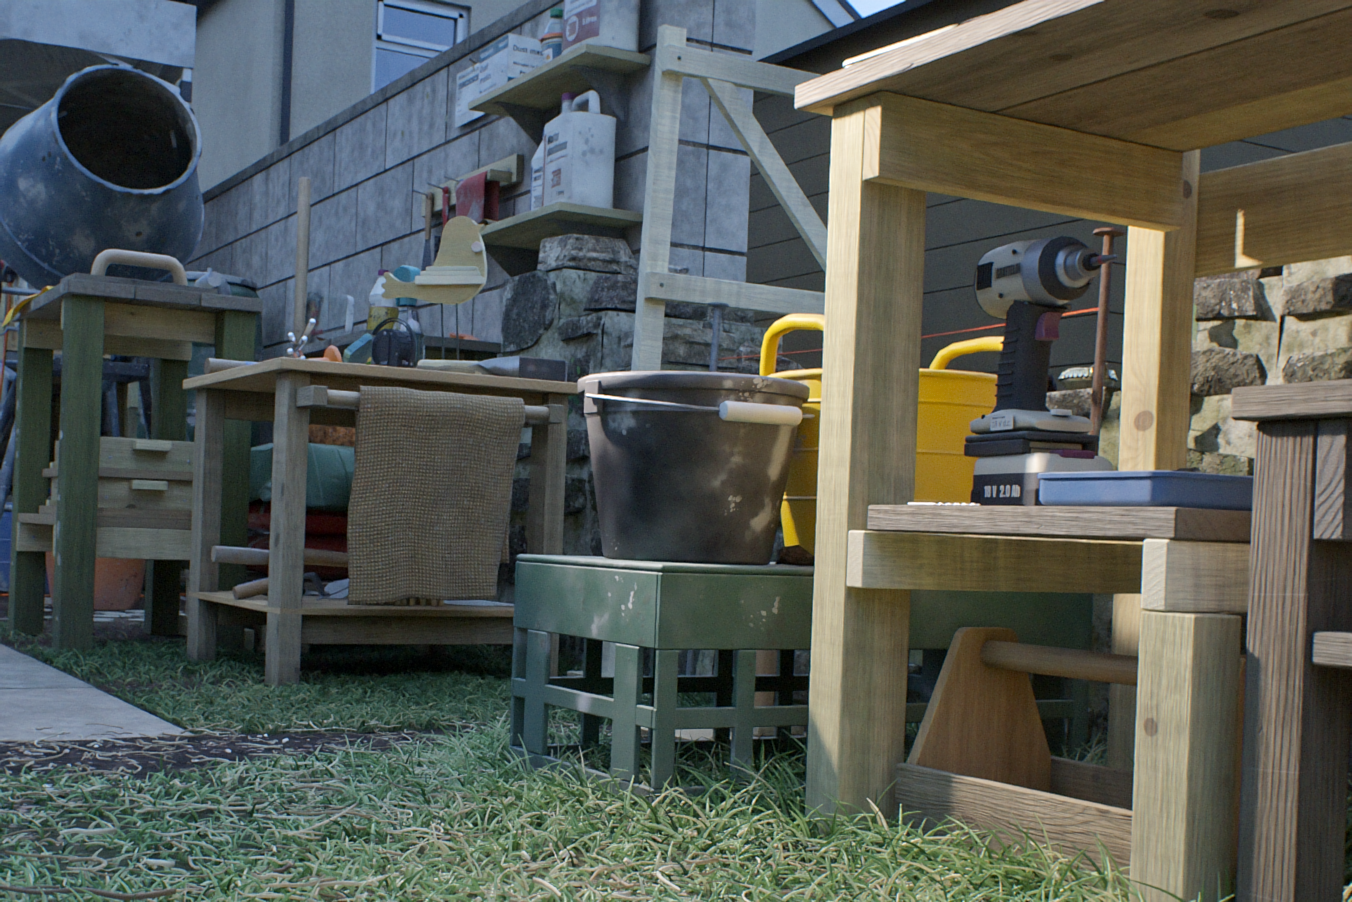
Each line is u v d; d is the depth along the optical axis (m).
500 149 4.247
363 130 5.127
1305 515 1.028
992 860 1.208
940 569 1.431
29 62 7.393
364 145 5.116
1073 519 1.183
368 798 1.562
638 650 1.532
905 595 1.442
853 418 1.410
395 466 2.522
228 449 3.164
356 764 1.797
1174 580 1.108
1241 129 1.473
